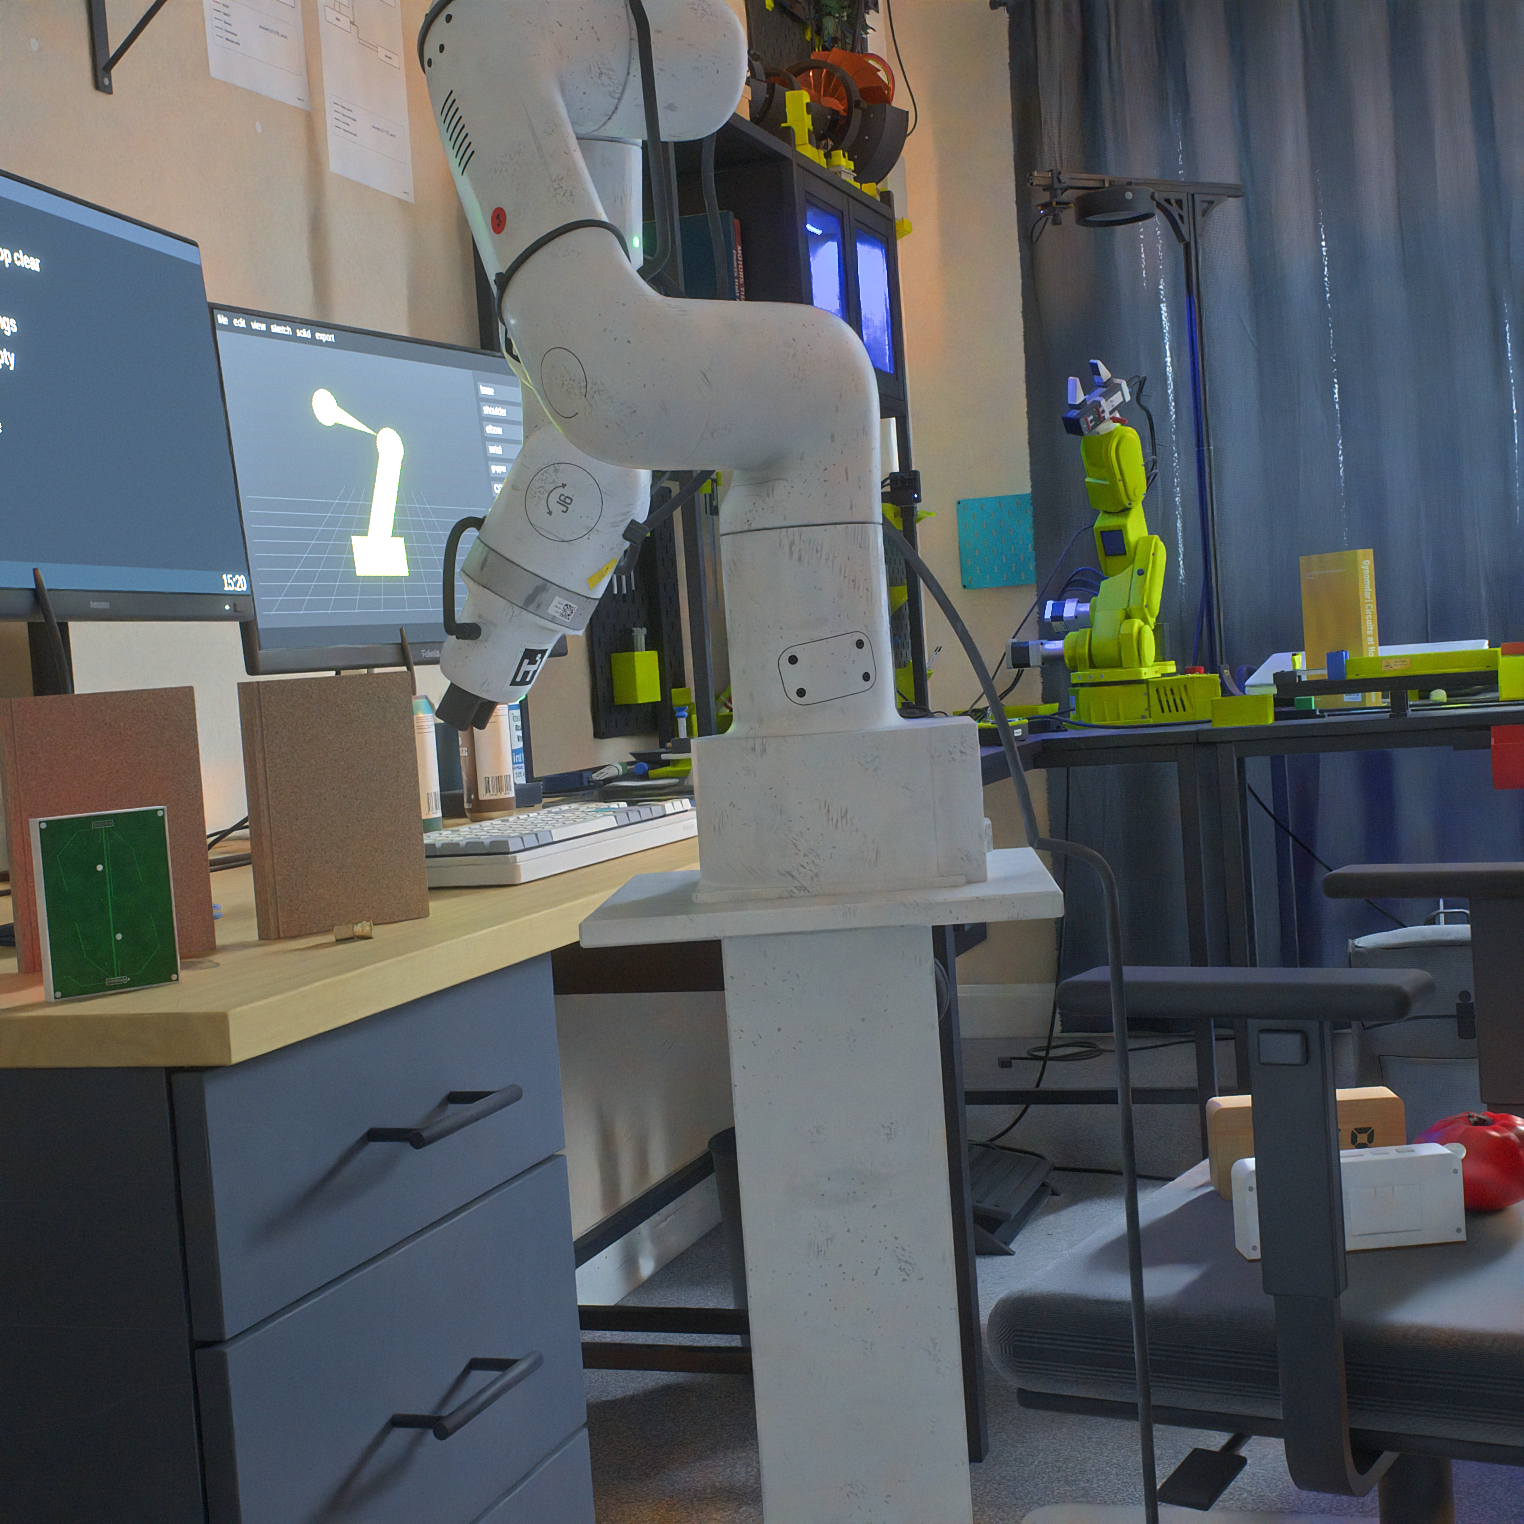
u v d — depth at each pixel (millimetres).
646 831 1780
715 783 1079
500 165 1045
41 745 1265
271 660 1944
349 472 2080
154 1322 1086
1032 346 4849
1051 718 3402
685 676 3633
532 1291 1400
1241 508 4730
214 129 2388
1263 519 4749
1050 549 4869
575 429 1031
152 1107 1077
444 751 2584
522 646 1255
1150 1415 1129
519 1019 1403
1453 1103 3167
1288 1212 1411
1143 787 4842
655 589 3436
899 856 1053
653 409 1016
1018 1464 2458
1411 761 4651
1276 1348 1487
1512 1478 2318
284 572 1973
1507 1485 2301
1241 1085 3189
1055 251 4802
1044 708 3596
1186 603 4807
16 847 1260
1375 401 4603
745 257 3357
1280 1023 1403
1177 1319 1530
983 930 2939
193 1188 1076
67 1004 1121
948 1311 1075
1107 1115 4195
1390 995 1344
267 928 1344
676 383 1017
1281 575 4730
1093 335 4816
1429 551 4644
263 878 1342
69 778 1273
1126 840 4879
